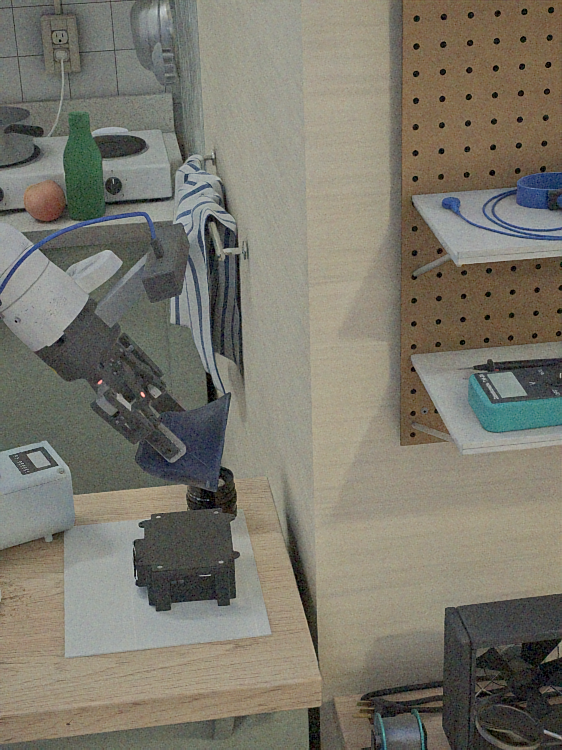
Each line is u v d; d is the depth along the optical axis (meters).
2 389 2.832
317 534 1.532
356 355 1.445
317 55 1.306
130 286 1.292
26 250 1.279
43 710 1.387
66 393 2.856
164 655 1.459
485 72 1.313
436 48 1.297
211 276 2.248
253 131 1.776
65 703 1.394
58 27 3.074
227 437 2.729
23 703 1.396
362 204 1.376
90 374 1.305
